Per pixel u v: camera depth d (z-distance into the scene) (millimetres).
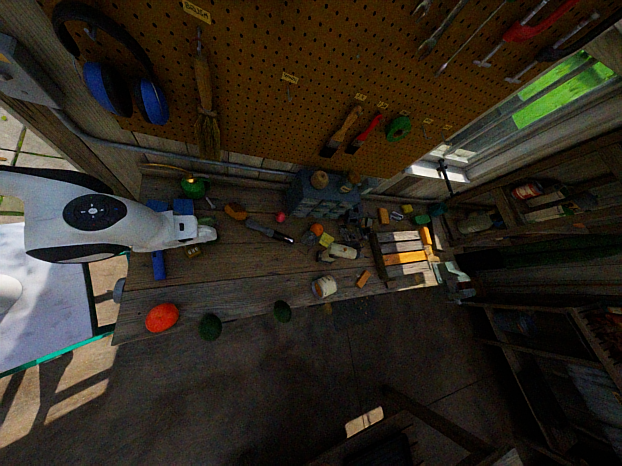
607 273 2145
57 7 356
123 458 1140
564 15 505
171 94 522
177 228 490
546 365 2477
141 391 1221
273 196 998
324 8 406
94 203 347
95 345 1207
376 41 468
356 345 1861
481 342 2451
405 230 1345
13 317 671
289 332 1647
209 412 1309
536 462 2288
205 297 738
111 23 373
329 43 457
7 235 719
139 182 892
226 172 885
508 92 668
